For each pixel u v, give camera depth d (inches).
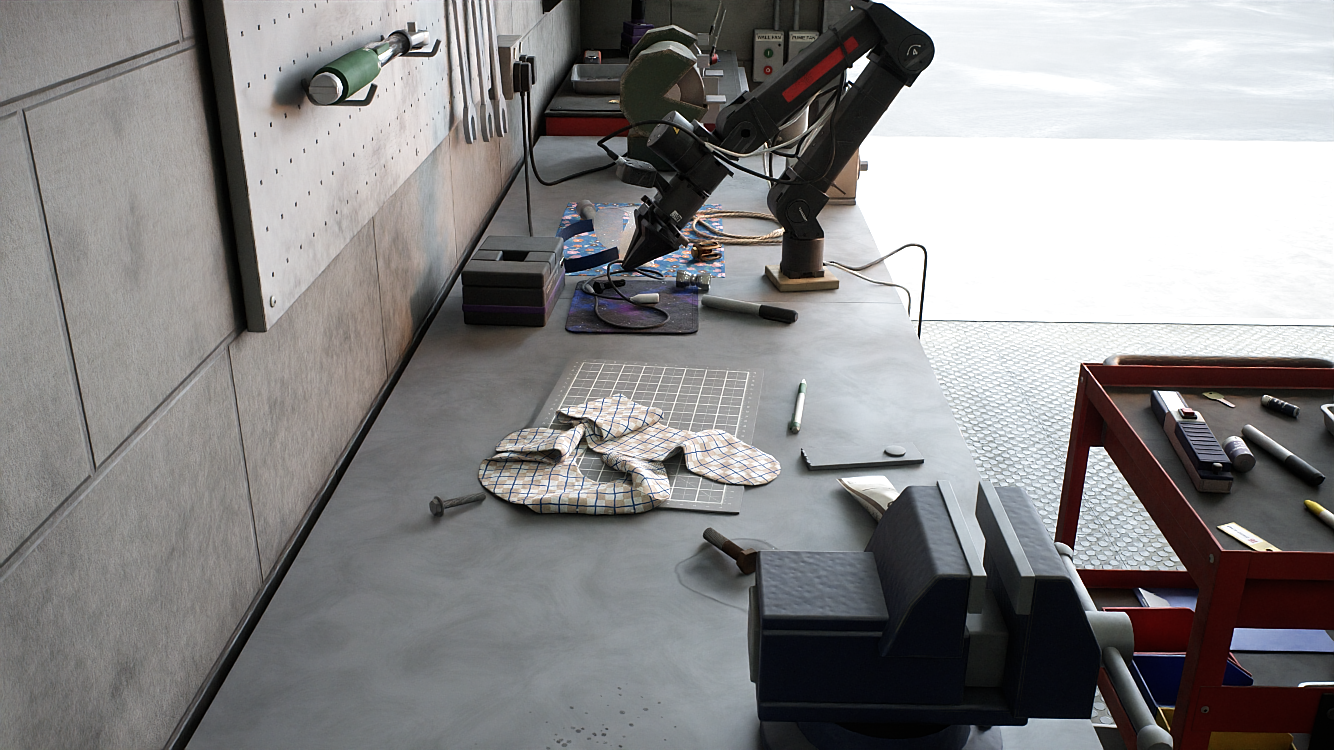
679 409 54.43
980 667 32.19
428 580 41.65
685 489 47.56
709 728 34.70
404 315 60.51
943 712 31.91
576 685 36.45
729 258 75.29
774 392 56.51
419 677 36.74
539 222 82.32
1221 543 52.02
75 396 28.46
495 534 44.50
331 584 41.37
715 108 92.16
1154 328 165.69
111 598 30.38
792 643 31.15
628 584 41.52
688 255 75.68
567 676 36.84
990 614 32.54
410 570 42.22
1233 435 61.81
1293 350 158.65
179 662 34.47
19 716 26.29
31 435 26.60
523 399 55.55
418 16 59.14
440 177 68.49
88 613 29.23
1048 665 30.56
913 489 33.61
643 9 136.19
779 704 31.95
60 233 27.69
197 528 35.59
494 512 45.99
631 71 89.23
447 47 66.04
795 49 145.43
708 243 75.06
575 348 61.35
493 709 35.39
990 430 135.71
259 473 40.61
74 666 28.60
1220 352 157.80
